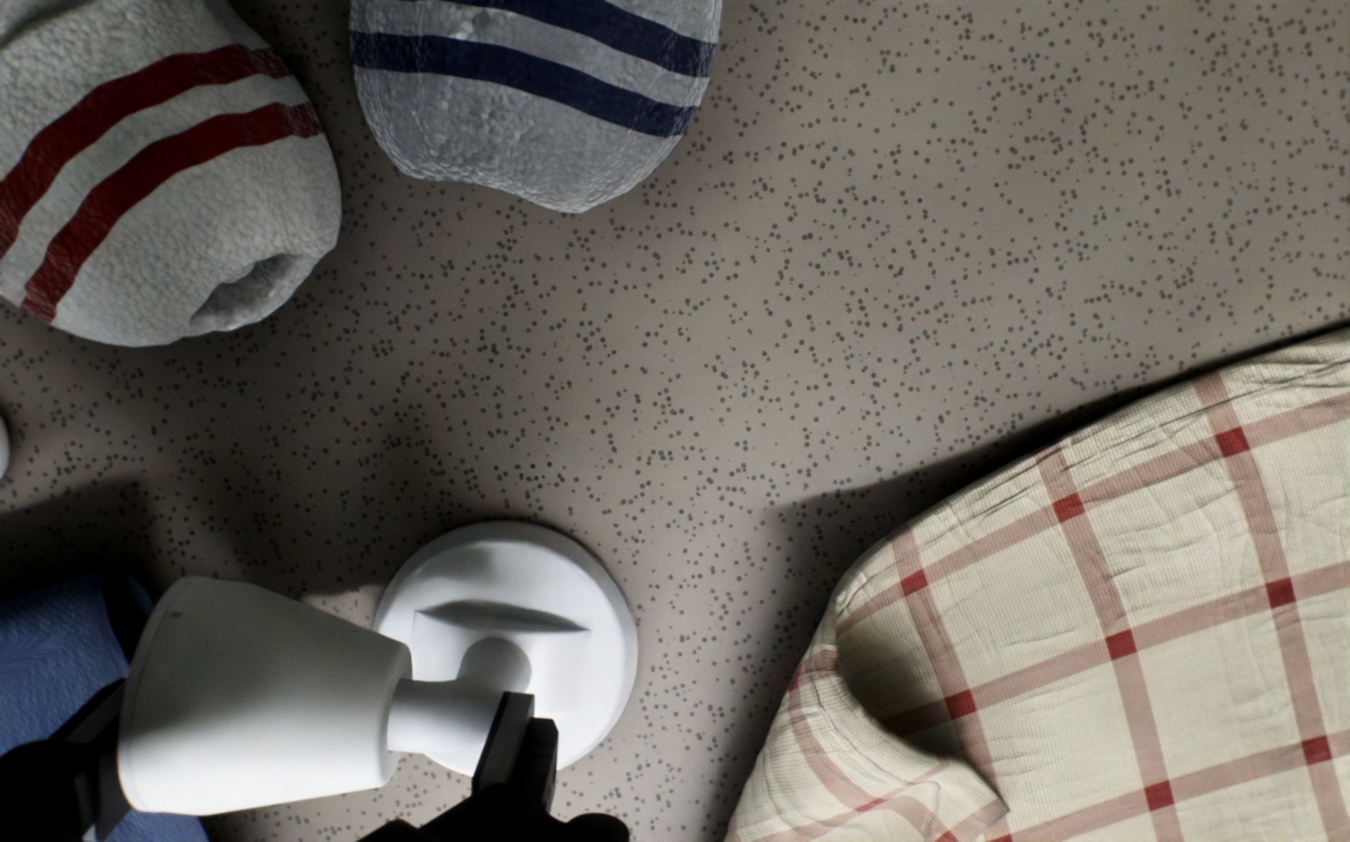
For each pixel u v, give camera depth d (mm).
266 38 275
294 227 240
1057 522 288
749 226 281
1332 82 276
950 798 292
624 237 281
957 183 279
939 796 291
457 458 289
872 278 283
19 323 285
